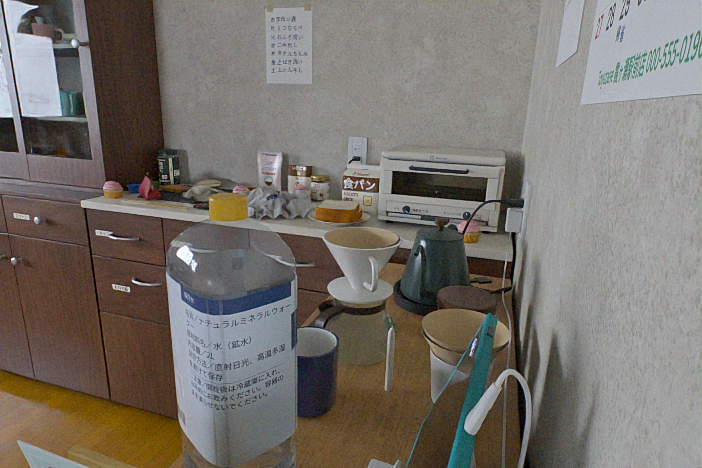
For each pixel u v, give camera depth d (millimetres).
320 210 1256
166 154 1733
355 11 1471
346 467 484
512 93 1387
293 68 1583
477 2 1354
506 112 1405
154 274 1476
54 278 1631
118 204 1440
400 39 1449
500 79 1387
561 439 361
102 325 1615
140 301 1527
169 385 1585
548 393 444
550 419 417
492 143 1441
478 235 1151
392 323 781
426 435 442
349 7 1473
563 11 714
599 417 267
